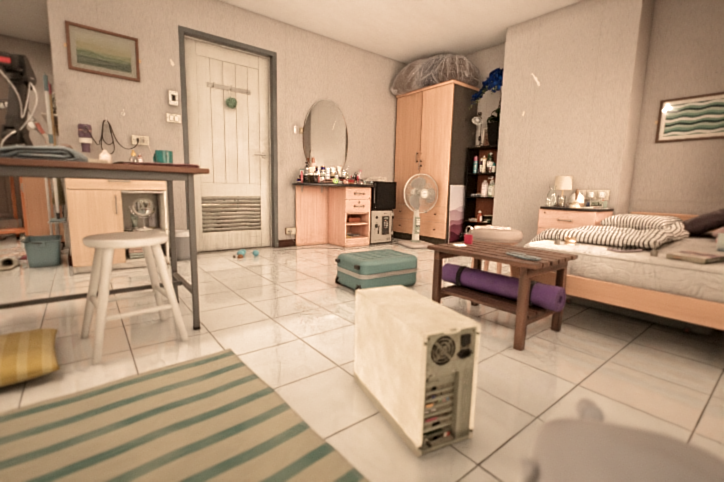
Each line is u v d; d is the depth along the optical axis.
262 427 0.963
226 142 3.525
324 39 3.957
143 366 1.284
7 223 3.800
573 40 3.176
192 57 3.244
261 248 3.805
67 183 2.453
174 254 1.942
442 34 3.838
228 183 3.586
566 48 3.225
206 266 2.906
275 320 1.760
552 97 3.347
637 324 1.822
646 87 3.047
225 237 3.628
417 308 1.010
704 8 2.739
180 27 3.075
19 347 1.217
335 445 0.911
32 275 2.499
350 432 0.961
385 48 4.253
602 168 3.066
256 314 1.836
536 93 3.460
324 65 3.997
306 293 2.224
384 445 0.915
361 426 0.987
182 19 3.082
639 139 3.109
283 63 3.696
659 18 2.950
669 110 2.934
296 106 3.845
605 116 3.023
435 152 4.240
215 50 3.357
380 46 4.198
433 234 4.349
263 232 3.878
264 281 2.485
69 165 1.249
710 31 2.721
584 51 3.114
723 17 2.663
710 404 1.131
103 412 1.014
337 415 1.032
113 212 2.636
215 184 3.505
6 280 2.357
